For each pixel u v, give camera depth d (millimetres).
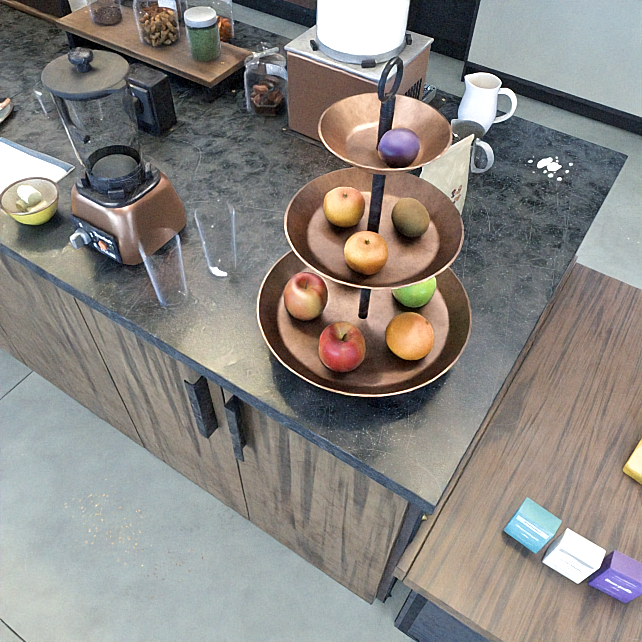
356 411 932
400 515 1006
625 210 2606
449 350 939
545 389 1375
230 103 1466
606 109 2898
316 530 1331
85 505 1748
